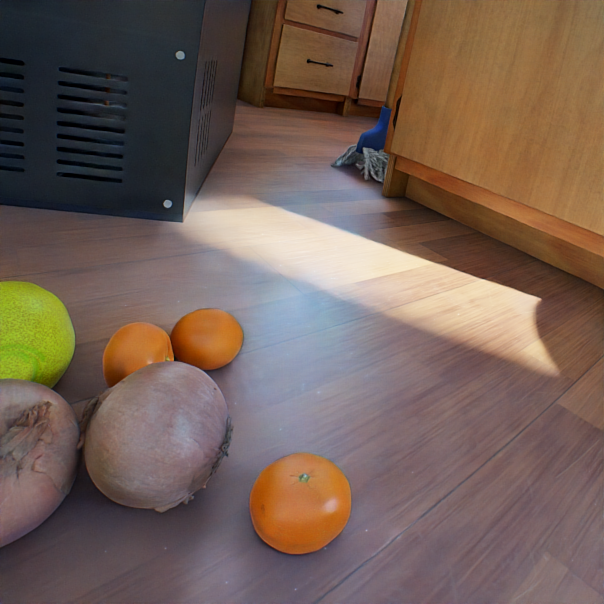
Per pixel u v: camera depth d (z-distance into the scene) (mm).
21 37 428
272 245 562
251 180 804
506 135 682
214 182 744
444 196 872
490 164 704
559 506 272
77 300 351
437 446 304
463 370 402
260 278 474
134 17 464
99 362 294
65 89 460
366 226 714
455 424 330
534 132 652
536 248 750
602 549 245
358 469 269
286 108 1903
